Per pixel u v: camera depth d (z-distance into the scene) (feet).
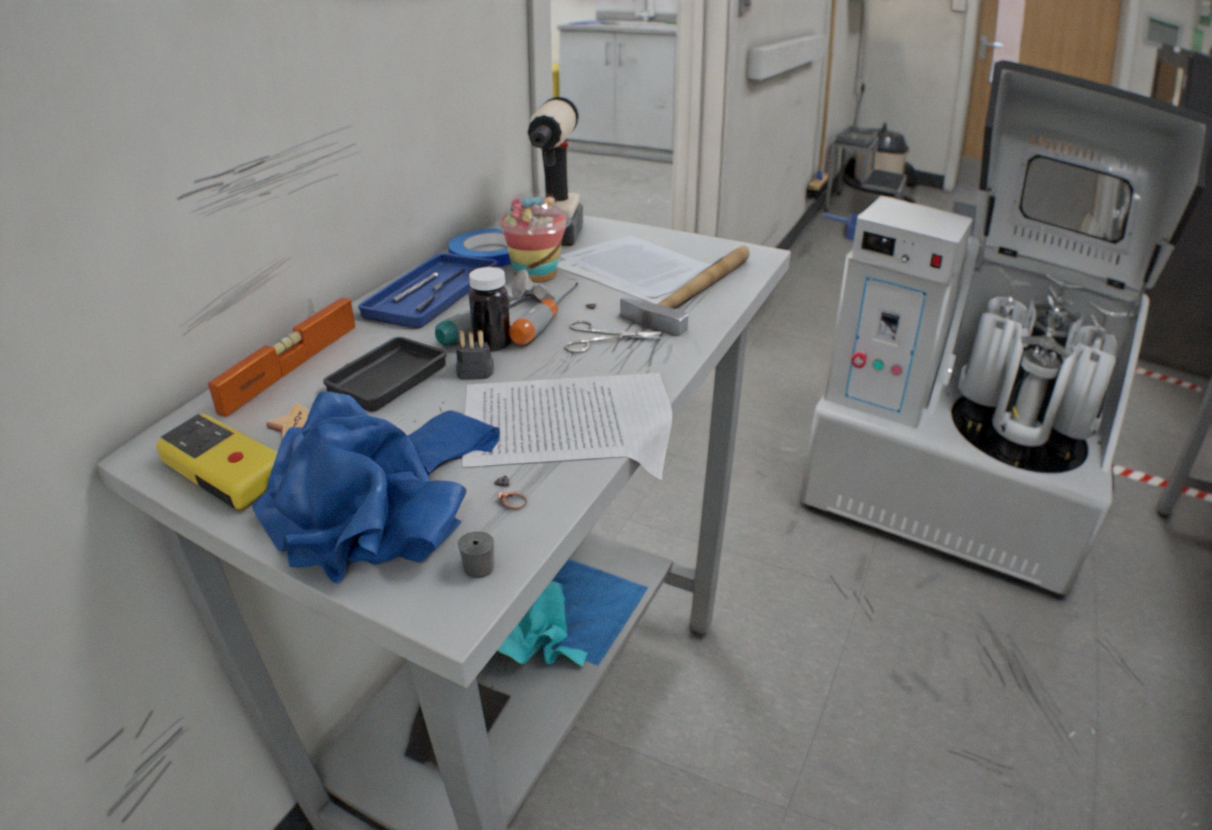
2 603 2.007
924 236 4.868
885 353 5.485
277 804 3.581
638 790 4.217
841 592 5.552
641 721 4.643
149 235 2.290
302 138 2.799
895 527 5.917
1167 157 4.732
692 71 7.168
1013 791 3.987
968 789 4.048
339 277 3.224
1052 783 3.986
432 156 3.569
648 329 3.024
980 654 4.954
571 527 2.039
